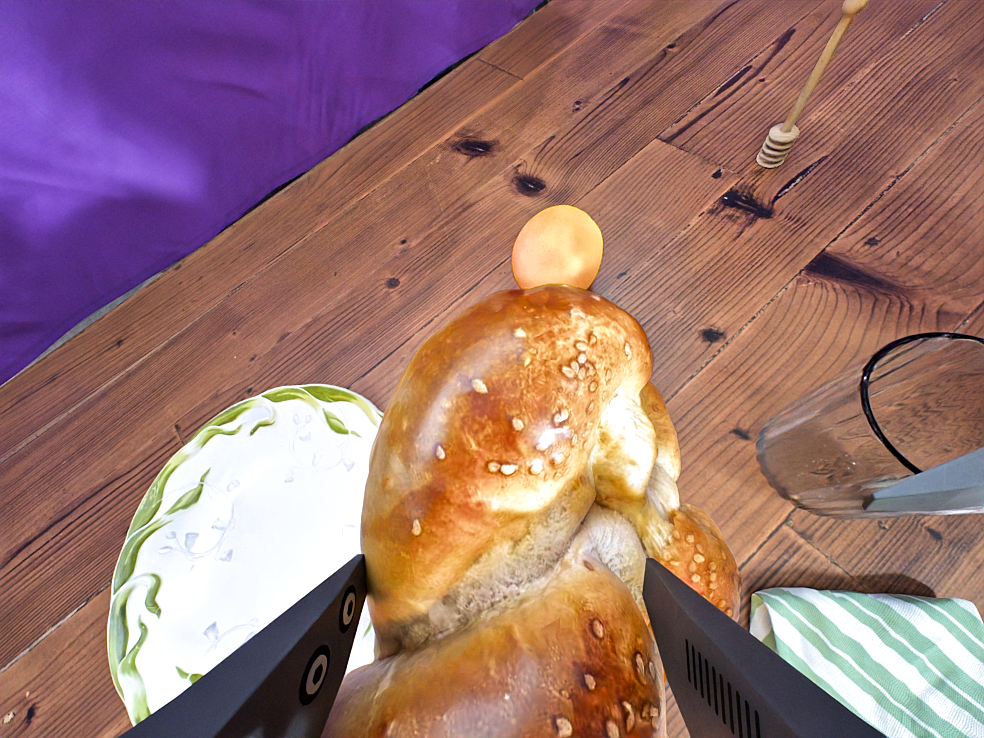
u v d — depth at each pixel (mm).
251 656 58
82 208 337
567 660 69
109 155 325
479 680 68
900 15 361
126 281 397
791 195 302
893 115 316
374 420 258
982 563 192
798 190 303
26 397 368
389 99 443
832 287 265
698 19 416
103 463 319
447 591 81
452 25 440
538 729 62
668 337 272
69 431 340
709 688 61
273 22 337
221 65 335
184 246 404
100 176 329
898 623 179
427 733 64
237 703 50
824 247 279
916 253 264
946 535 199
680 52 399
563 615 76
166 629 237
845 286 264
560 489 88
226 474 279
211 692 52
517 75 435
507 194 360
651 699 70
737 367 255
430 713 66
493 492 78
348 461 266
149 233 378
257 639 61
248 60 342
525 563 85
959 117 303
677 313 279
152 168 348
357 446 267
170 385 340
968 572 192
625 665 71
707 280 285
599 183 345
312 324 339
